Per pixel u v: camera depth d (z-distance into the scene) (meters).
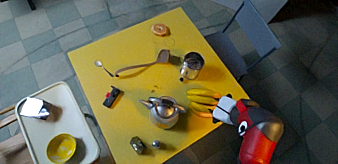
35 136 0.863
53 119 0.899
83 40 1.935
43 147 0.848
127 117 0.933
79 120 0.906
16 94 1.666
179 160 1.559
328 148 1.695
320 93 1.909
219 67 1.086
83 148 0.859
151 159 0.867
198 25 2.128
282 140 1.691
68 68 1.801
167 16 1.203
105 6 2.130
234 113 0.673
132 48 1.090
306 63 2.040
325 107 1.852
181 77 1.010
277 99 1.845
